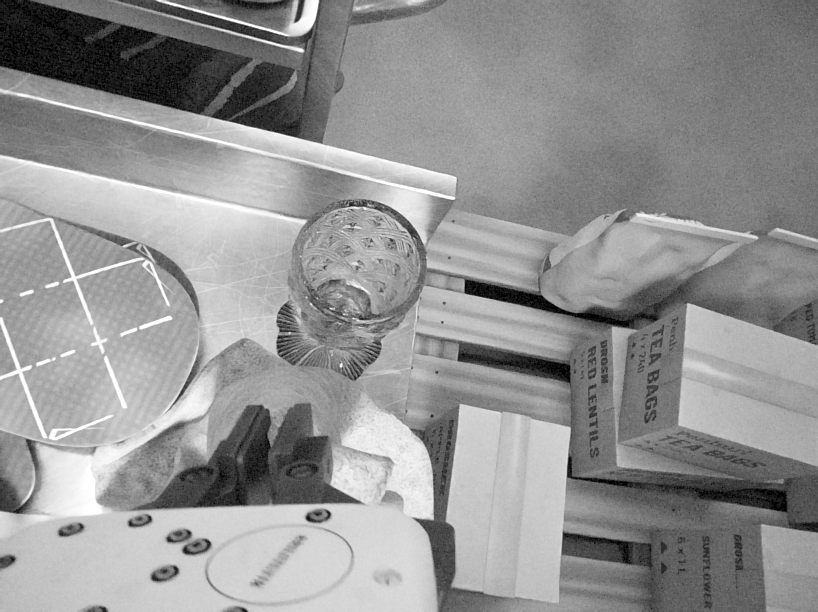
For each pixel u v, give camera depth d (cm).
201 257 51.1
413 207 50.5
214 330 49.6
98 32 74.5
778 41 209.5
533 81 180.1
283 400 29.2
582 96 182.6
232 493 19.5
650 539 130.9
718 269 130.2
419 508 48.2
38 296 43.0
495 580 100.4
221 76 74.8
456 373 132.2
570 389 137.1
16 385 41.1
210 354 48.9
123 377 42.7
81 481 44.2
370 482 26.6
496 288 155.5
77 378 41.8
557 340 140.1
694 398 102.7
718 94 195.5
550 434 110.2
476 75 176.1
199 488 18.5
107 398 42.1
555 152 174.2
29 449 44.1
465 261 140.8
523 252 145.0
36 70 77.1
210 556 13.9
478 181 165.5
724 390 104.5
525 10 187.8
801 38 212.7
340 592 12.8
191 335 44.9
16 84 43.6
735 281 128.1
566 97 181.1
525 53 182.6
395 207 50.8
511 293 157.1
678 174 181.9
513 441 108.1
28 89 43.6
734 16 208.3
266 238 52.9
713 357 105.8
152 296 44.8
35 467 43.8
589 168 175.2
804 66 208.7
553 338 140.0
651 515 132.5
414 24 176.6
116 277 44.6
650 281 125.1
